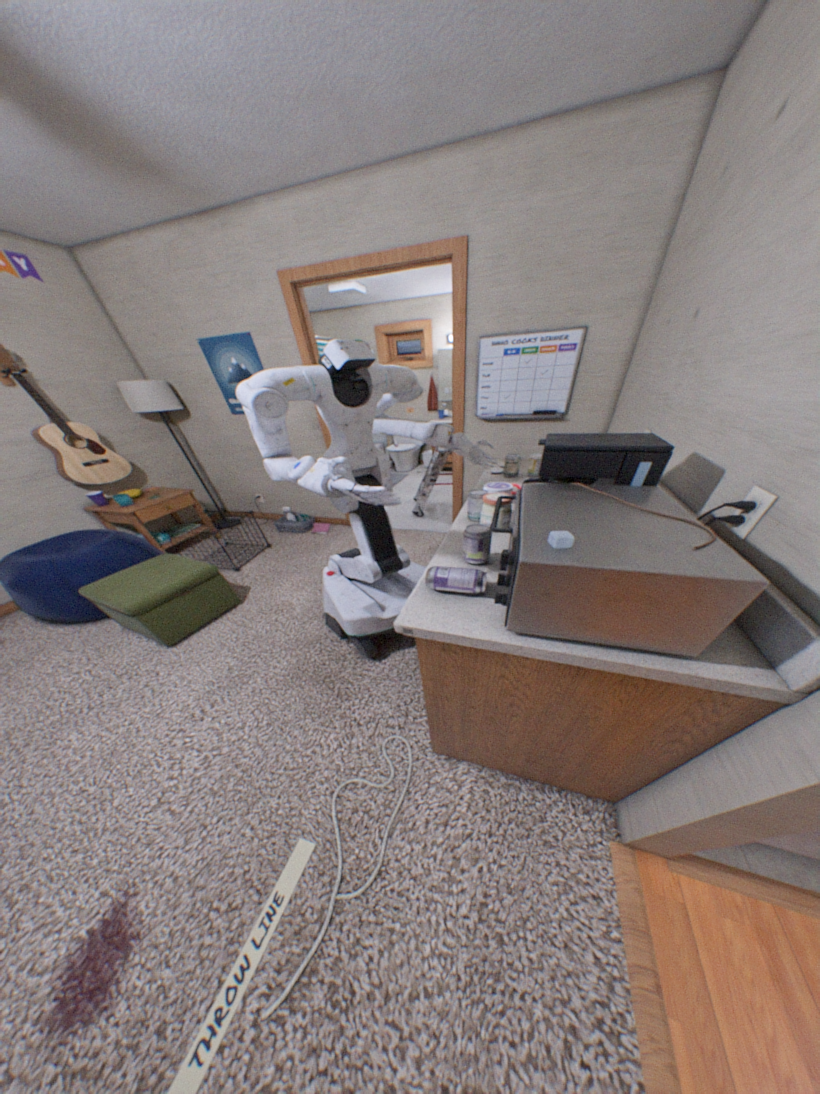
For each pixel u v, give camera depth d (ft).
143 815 3.229
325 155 4.308
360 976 2.279
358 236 5.123
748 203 2.545
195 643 5.424
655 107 3.653
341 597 4.666
